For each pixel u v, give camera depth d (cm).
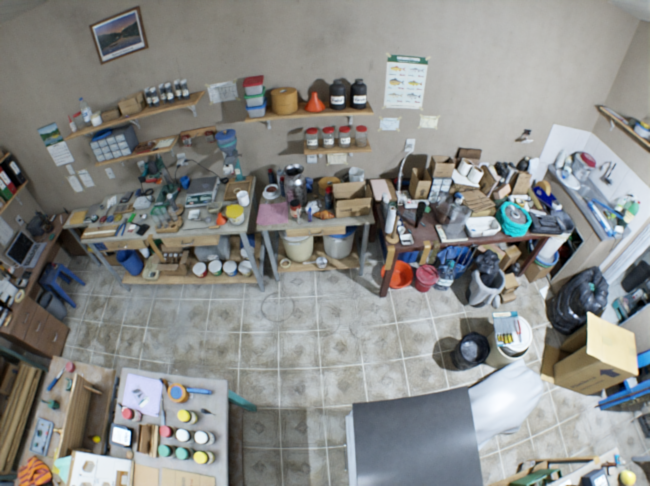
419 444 99.2
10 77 117.9
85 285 251.6
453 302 245.9
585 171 211.1
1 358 143.4
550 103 188.1
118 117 160.0
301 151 222.3
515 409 155.0
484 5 134.1
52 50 117.4
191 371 202.2
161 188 227.5
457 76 177.9
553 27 136.7
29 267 174.2
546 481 110.5
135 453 94.0
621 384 156.1
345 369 209.2
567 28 134.6
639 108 140.7
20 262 172.4
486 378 193.7
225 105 185.7
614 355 129.8
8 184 160.5
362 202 204.9
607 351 133.4
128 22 122.8
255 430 173.4
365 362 212.7
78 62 131.5
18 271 171.8
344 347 222.1
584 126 202.3
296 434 172.9
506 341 176.5
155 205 209.3
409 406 112.6
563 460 109.5
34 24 99.5
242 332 230.0
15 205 183.8
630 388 125.3
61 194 216.2
